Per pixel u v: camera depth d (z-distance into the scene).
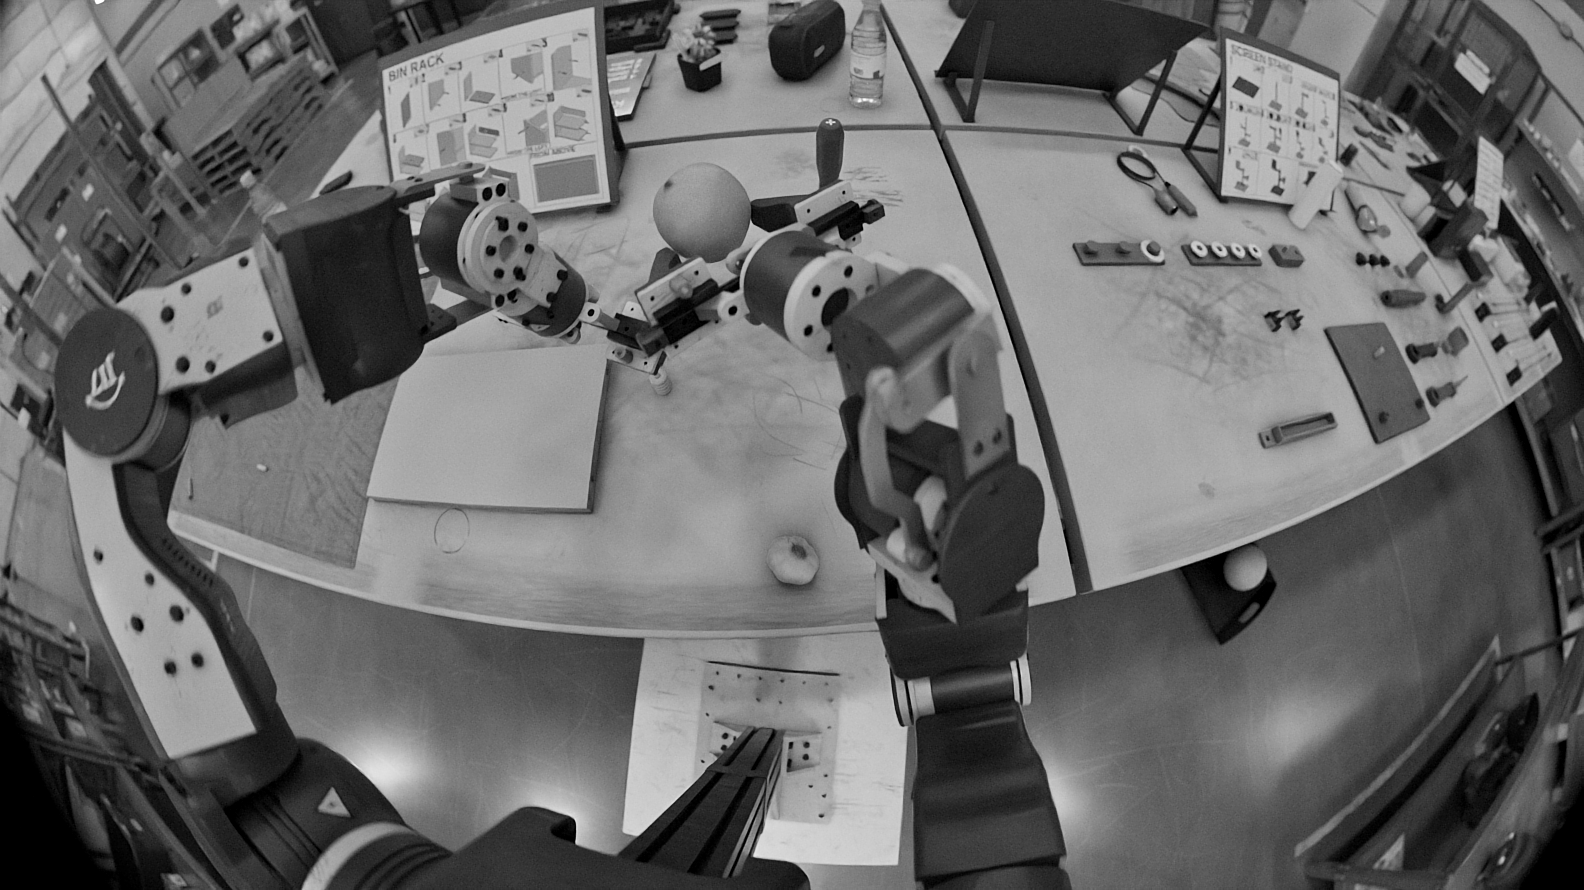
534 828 0.143
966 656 0.228
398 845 0.092
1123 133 0.864
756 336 0.600
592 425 0.520
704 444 0.526
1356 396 0.528
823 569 0.455
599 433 0.526
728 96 0.907
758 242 0.269
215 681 0.074
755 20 1.127
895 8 1.174
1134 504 0.475
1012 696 0.240
